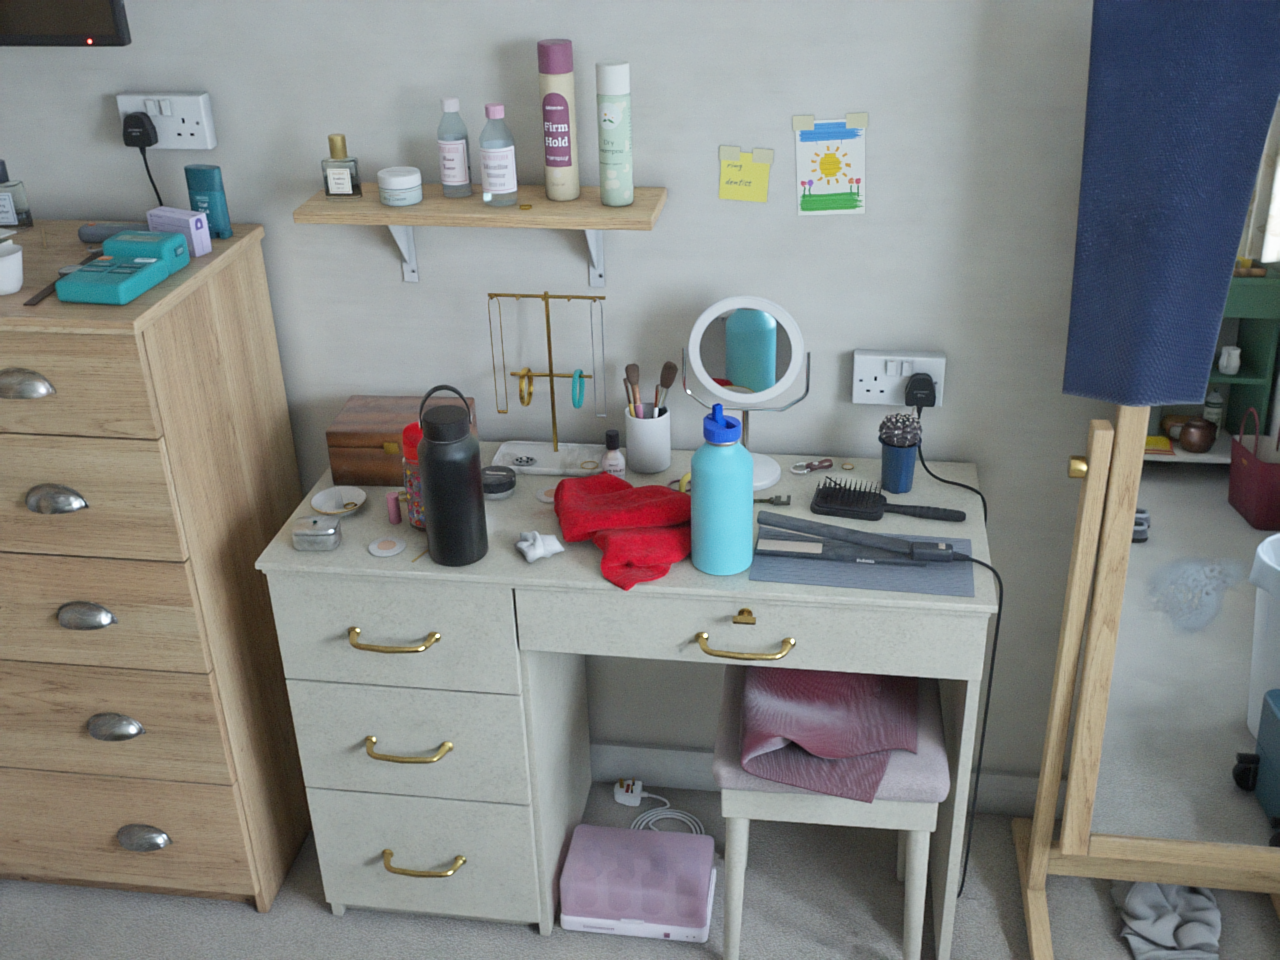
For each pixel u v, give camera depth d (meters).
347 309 2.300
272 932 2.358
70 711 2.212
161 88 2.165
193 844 2.315
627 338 2.248
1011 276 2.102
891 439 2.108
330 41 2.089
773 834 2.544
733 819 2.100
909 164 2.045
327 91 2.127
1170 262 1.806
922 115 2.008
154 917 2.397
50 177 2.267
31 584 2.098
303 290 2.295
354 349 2.334
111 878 2.386
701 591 1.918
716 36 1.999
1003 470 2.258
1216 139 1.744
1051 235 2.063
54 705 2.211
